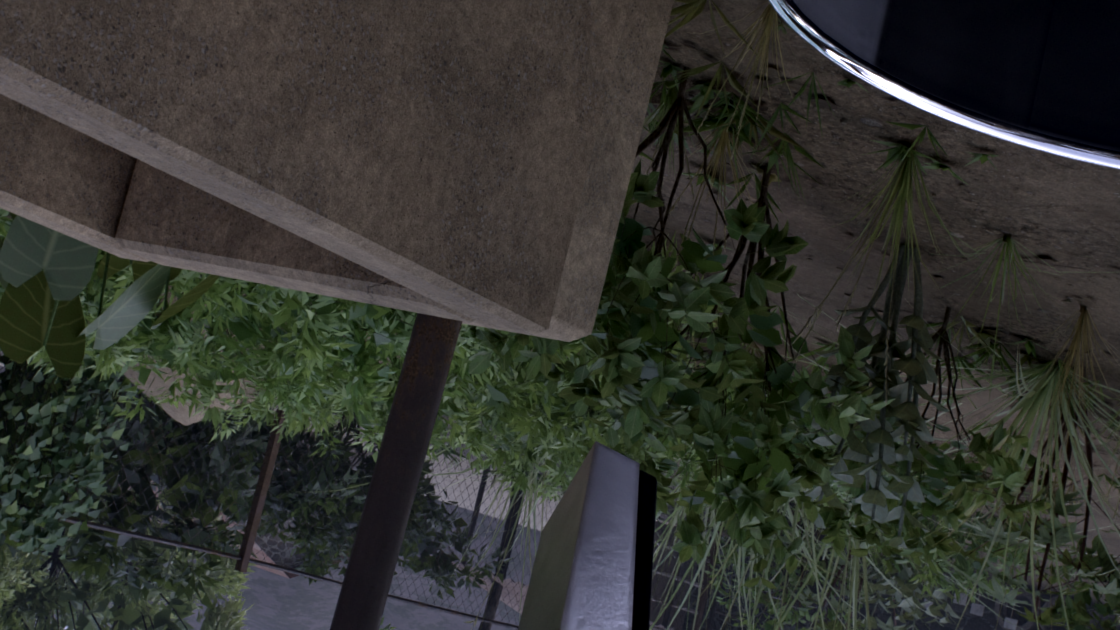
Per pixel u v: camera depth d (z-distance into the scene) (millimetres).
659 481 3711
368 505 2713
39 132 2696
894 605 9109
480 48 2189
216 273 2779
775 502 3531
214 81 1852
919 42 266
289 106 1942
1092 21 271
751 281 3313
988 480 4861
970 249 4153
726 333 4063
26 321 3396
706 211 4583
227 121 1873
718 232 4784
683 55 3354
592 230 2788
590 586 125
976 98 269
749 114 3480
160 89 1796
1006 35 271
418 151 2120
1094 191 3430
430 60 2118
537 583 136
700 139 3395
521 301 2316
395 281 2262
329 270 2500
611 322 3163
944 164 3509
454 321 2757
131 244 2795
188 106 1828
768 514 3521
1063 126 269
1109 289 4136
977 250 4142
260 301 5146
